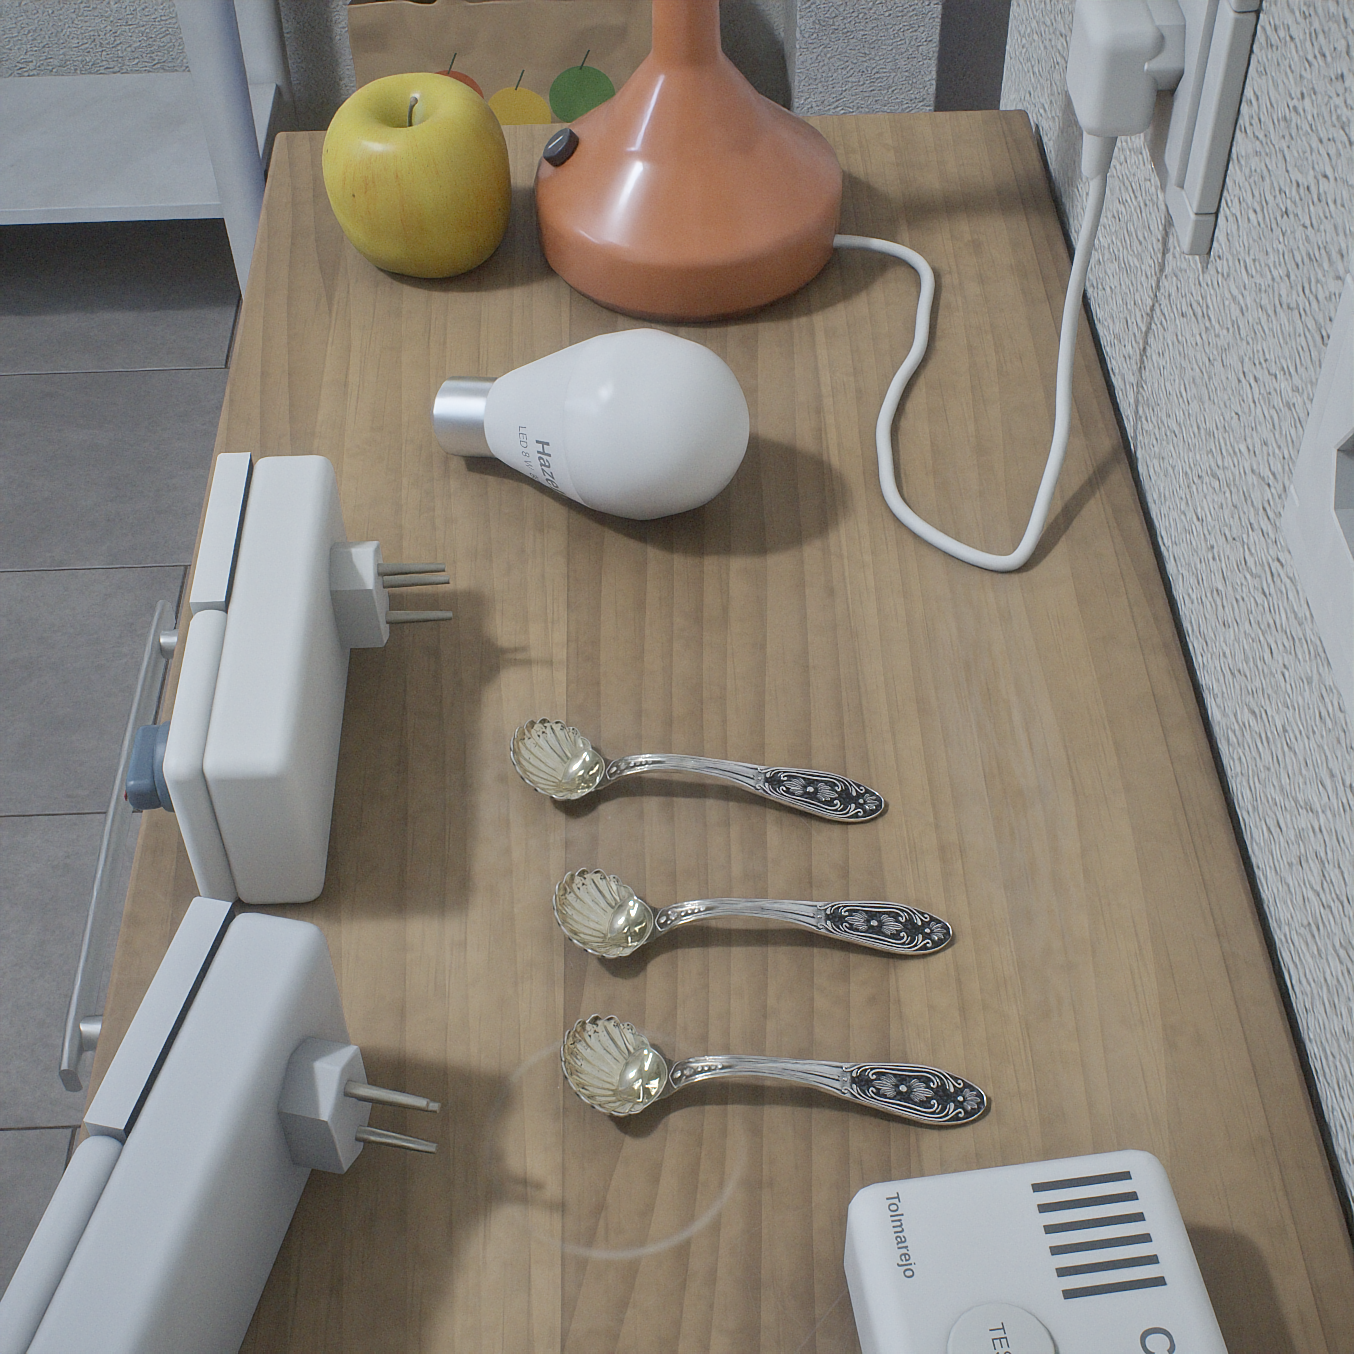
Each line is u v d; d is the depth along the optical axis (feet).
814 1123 1.607
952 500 2.119
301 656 1.715
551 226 2.335
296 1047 1.489
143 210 6.419
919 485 2.136
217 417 6.703
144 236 7.439
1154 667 1.947
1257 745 1.780
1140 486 2.173
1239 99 1.759
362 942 1.735
